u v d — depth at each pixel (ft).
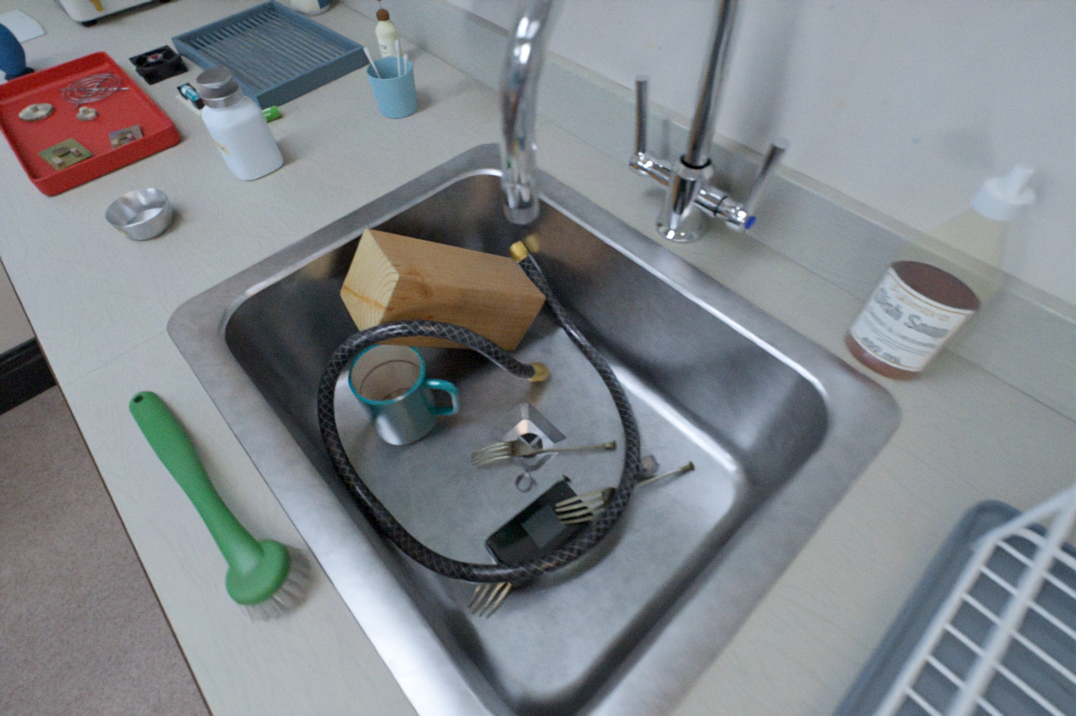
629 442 1.988
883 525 1.325
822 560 1.282
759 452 1.911
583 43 2.083
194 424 1.550
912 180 1.490
